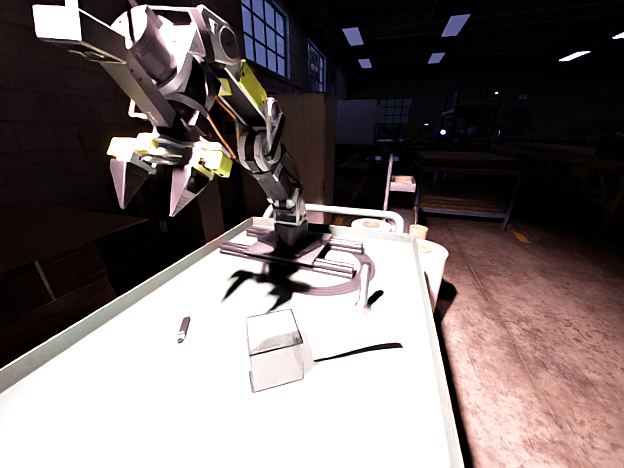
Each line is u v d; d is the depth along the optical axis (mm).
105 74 2203
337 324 482
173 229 2023
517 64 10819
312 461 283
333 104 2678
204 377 379
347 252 763
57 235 910
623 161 2767
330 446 296
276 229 719
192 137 323
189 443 299
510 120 8572
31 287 801
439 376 360
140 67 249
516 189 2843
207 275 645
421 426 316
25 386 366
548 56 10199
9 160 1708
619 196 2736
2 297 741
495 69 10988
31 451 292
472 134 3909
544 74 10677
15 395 353
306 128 2538
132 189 322
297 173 634
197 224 1934
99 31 201
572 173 3478
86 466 279
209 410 334
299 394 355
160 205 1879
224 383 370
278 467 278
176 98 310
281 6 5093
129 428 314
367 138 6212
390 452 291
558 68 8934
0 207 1241
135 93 263
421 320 493
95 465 279
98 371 388
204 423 319
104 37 205
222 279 628
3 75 1638
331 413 331
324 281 620
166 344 437
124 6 2285
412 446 296
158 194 1852
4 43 1626
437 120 12446
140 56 259
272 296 564
